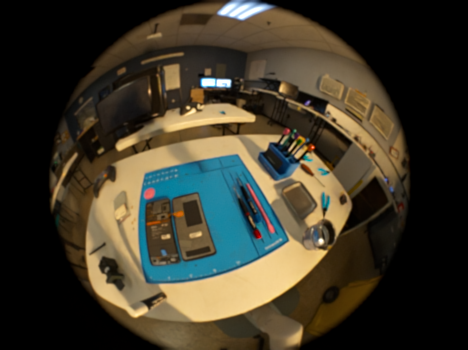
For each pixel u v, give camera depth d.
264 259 0.172
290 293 0.258
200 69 2.197
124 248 0.128
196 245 0.178
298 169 0.372
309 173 0.350
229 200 0.256
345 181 0.466
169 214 0.203
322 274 0.444
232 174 0.313
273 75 1.935
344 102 0.762
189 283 0.125
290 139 0.264
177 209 0.223
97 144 1.068
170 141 1.537
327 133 1.503
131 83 0.247
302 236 0.203
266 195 0.278
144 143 1.501
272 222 0.226
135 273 0.100
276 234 0.207
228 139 0.454
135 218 0.188
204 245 0.181
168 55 1.172
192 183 0.278
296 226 0.222
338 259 0.495
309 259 0.160
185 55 1.487
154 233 0.172
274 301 0.240
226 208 0.242
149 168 0.302
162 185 0.262
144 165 0.309
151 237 0.164
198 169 0.314
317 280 0.417
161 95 0.532
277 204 0.262
